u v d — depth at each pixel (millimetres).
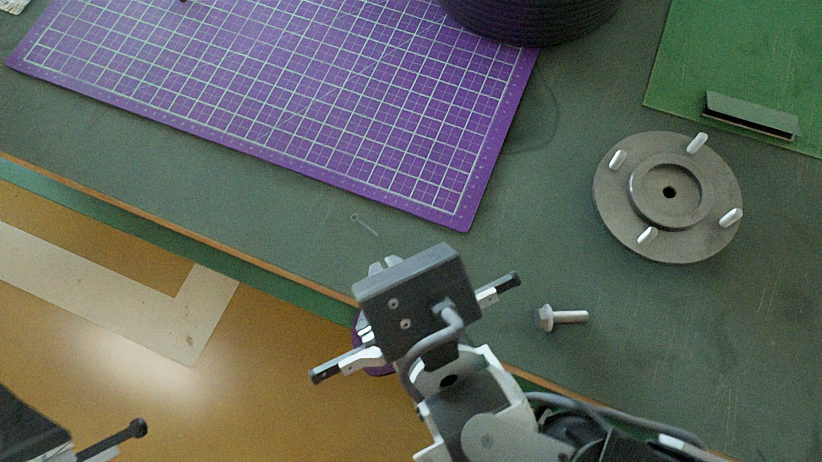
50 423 328
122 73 684
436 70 674
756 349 555
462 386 349
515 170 629
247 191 629
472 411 332
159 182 636
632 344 560
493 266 591
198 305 1406
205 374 1349
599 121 648
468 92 663
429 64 678
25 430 317
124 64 689
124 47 698
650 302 574
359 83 671
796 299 571
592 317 570
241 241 608
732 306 571
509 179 626
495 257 595
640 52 680
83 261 1455
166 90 674
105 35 705
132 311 1406
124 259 1456
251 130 652
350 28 699
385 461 1272
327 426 1301
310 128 651
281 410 1316
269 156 640
